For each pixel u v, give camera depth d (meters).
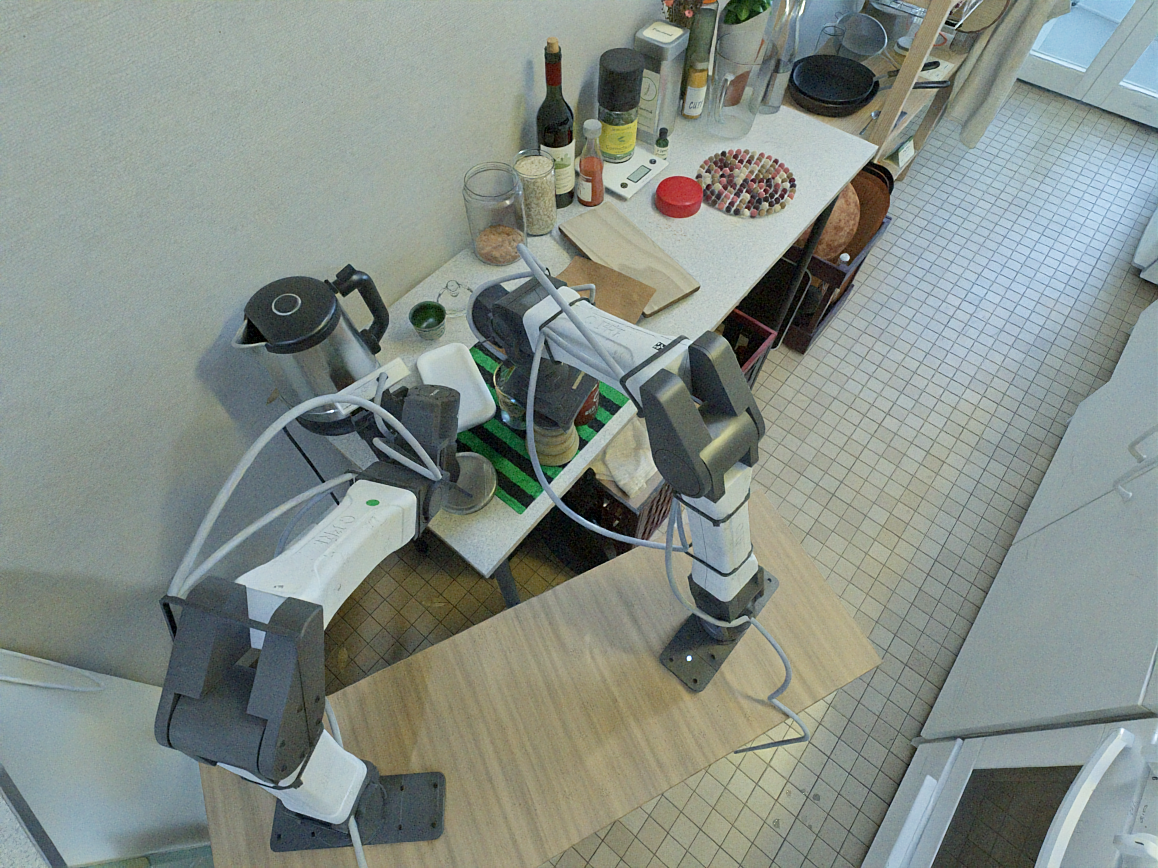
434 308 1.070
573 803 0.726
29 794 0.682
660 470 0.569
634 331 0.559
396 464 0.659
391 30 0.828
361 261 1.019
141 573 1.025
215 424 0.971
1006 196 2.432
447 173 1.061
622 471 1.308
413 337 1.088
